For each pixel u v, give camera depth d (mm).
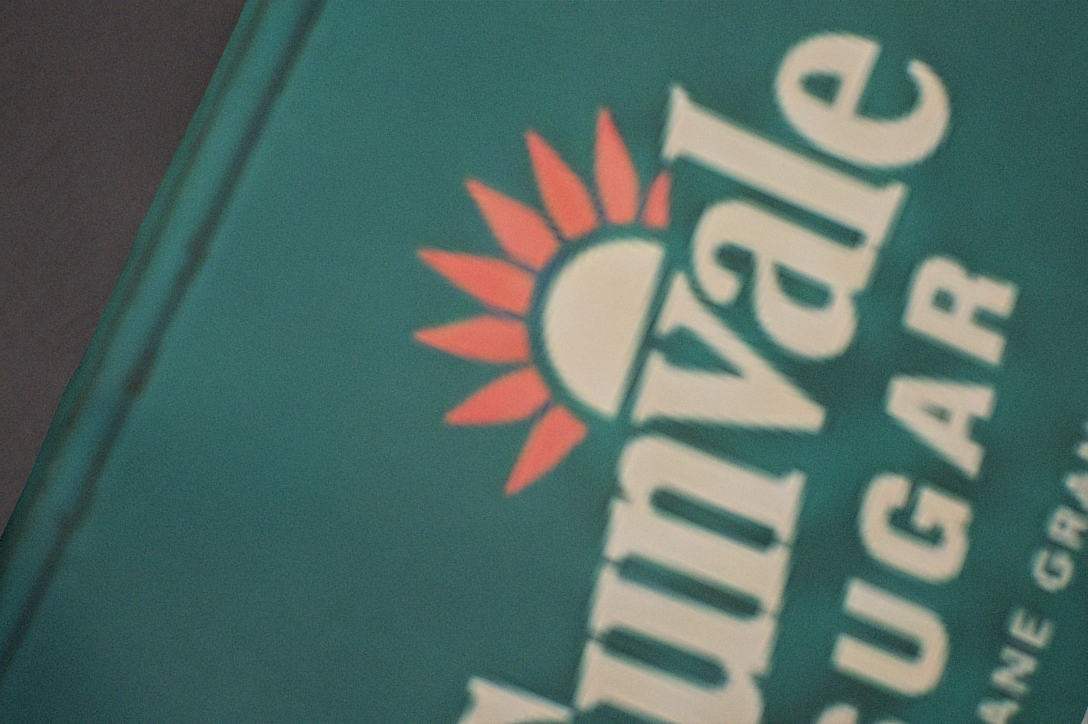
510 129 118
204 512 114
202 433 115
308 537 114
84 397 116
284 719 113
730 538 116
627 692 114
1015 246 118
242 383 115
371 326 116
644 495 116
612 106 118
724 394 117
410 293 116
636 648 115
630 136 118
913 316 118
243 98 118
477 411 116
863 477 116
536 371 116
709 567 115
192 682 113
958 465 117
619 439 116
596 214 117
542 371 116
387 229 117
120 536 114
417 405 116
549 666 114
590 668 114
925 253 118
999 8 120
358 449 115
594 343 117
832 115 119
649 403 116
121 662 113
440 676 114
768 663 115
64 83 343
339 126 118
